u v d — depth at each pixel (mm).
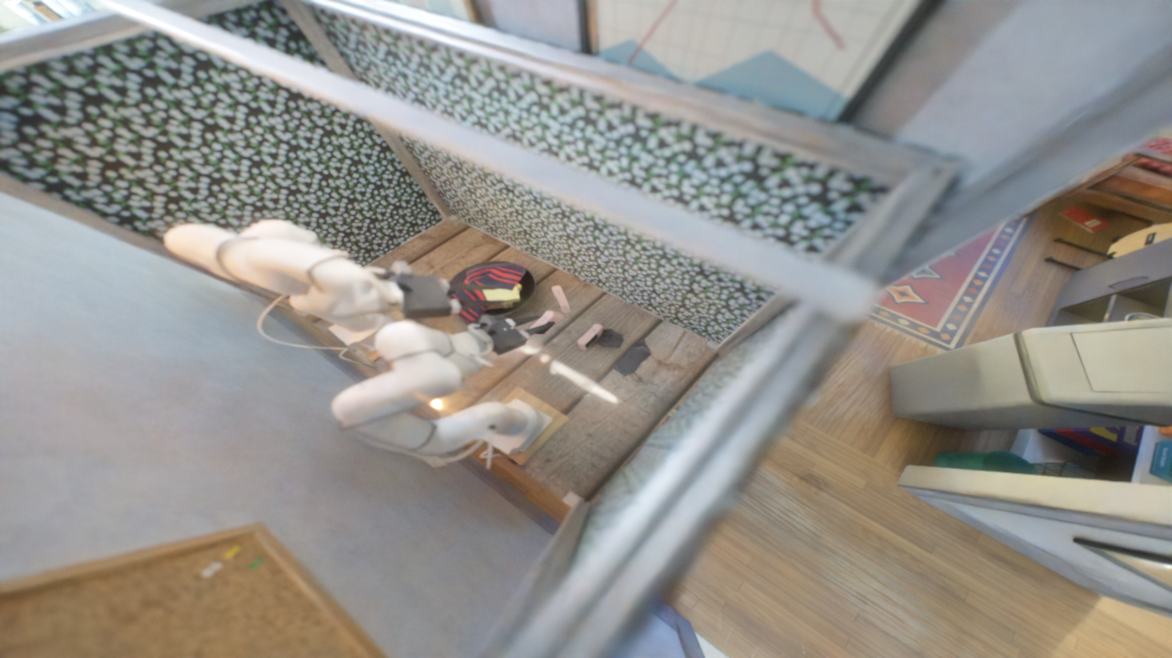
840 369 1756
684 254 695
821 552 1366
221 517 520
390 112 343
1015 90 344
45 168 582
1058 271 2059
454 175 959
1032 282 2020
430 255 1185
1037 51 316
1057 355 1078
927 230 496
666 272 801
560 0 515
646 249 756
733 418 202
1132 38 284
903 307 1935
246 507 565
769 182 455
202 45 439
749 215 522
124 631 329
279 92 726
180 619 363
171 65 603
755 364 239
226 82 663
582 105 509
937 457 1523
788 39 399
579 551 465
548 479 825
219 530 498
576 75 441
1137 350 973
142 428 588
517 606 283
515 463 844
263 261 486
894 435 1589
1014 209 418
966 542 1378
